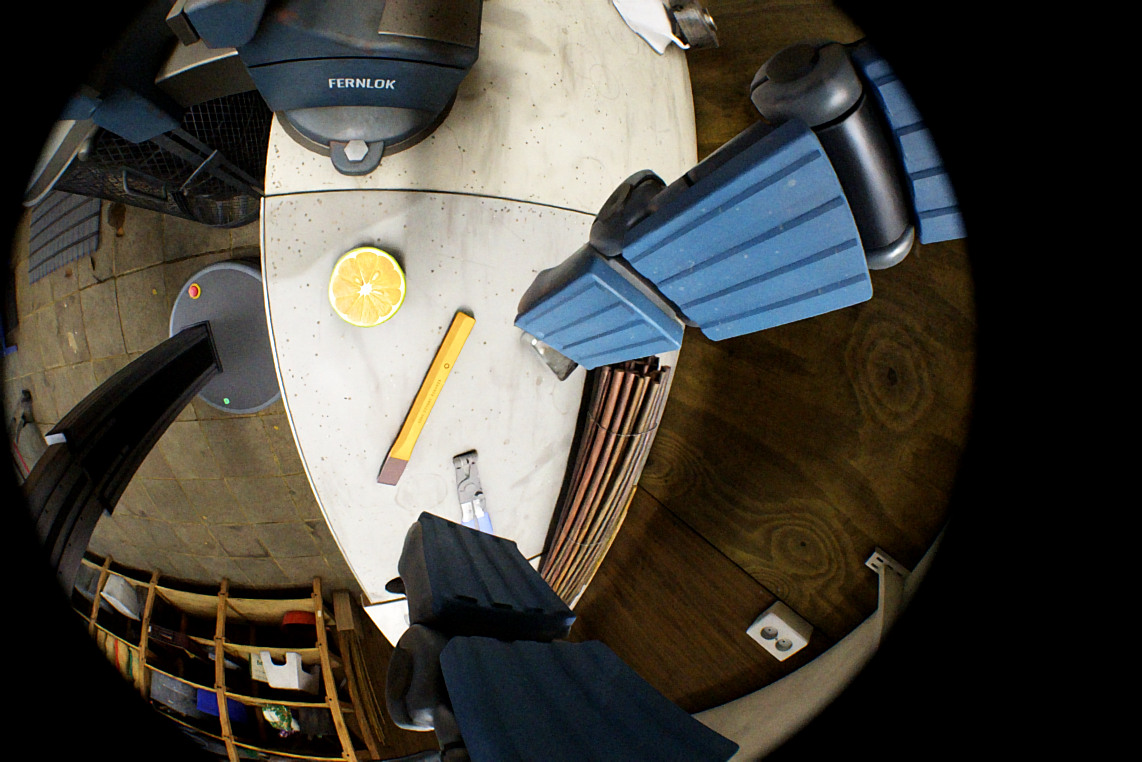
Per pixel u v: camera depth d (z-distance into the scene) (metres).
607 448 0.321
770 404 0.300
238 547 1.095
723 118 0.276
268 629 1.141
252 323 0.712
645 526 0.527
